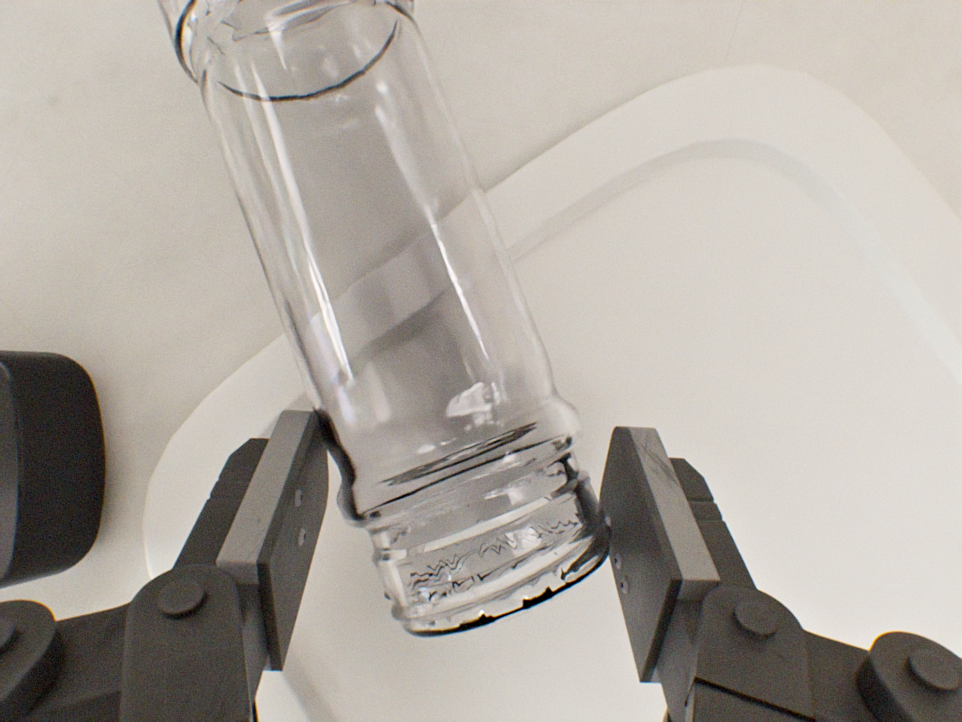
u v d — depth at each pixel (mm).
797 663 75
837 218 141
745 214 143
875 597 135
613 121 142
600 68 152
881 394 138
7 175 159
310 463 107
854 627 135
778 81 140
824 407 139
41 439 135
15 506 130
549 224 142
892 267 137
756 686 72
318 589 142
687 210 143
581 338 143
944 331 135
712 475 139
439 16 155
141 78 159
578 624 138
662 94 142
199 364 153
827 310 140
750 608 79
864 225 137
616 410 141
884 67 148
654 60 151
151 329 154
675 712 86
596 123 142
